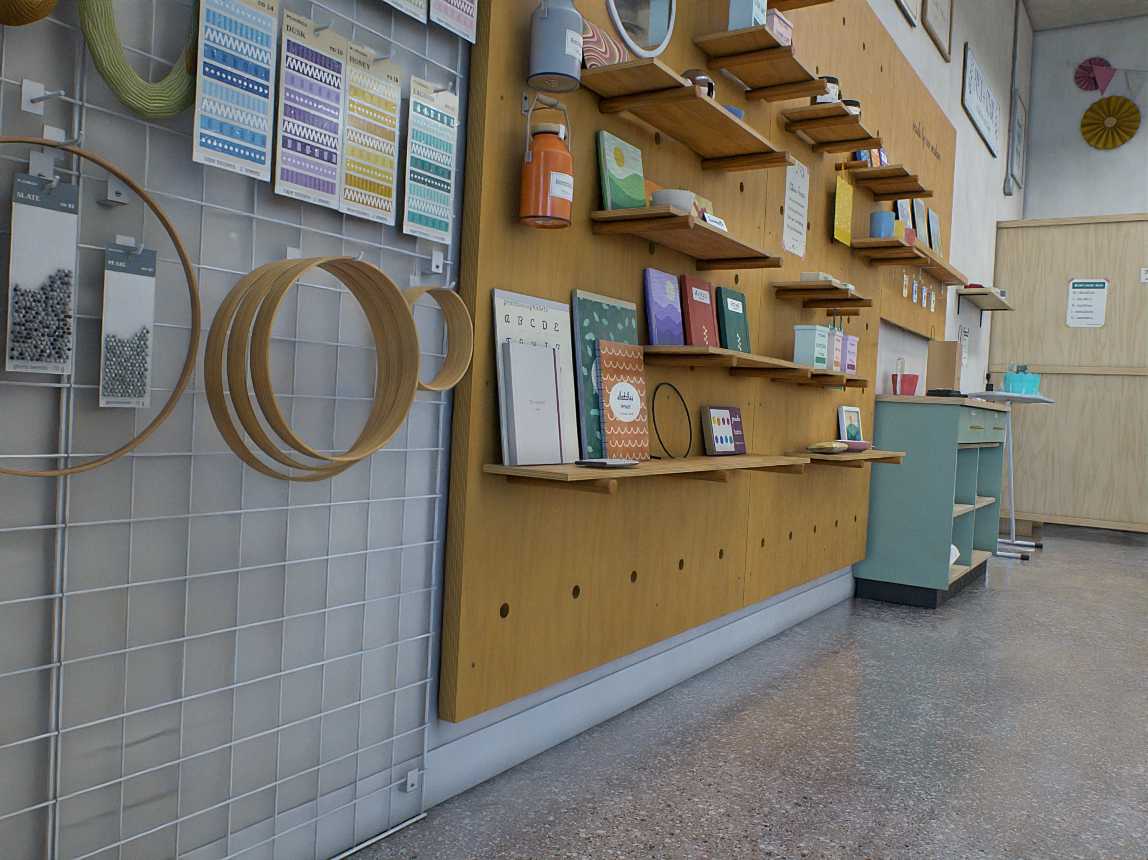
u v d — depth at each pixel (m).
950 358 3.749
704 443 2.266
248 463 1.149
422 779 1.520
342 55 1.252
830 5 2.863
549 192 1.507
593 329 1.763
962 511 3.679
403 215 1.428
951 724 2.129
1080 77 6.717
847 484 3.300
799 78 2.256
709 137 1.990
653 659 2.216
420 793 1.532
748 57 2.100
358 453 1.204
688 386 2.173
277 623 1.268
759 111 2.437
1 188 0.938
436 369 1.512
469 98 1.537
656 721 2.050
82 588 1.034
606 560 1.899
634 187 1.843
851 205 3.045
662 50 1.957
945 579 3.414
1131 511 5.548
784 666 2.555
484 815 1.539
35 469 0.983
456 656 1.516
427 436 1.503
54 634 0.995
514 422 1.517
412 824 1.492
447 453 1.547
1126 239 5.574
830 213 2.972
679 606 2.201
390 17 1.380
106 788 1.071
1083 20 6.643
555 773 1.731
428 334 1.491
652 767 1.785
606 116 1.801
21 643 0.981
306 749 1.324
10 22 0.886
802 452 2.751
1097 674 2.631
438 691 1.562
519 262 1.592
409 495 1.475
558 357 1.643
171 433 1.117
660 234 1.878
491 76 1.499
